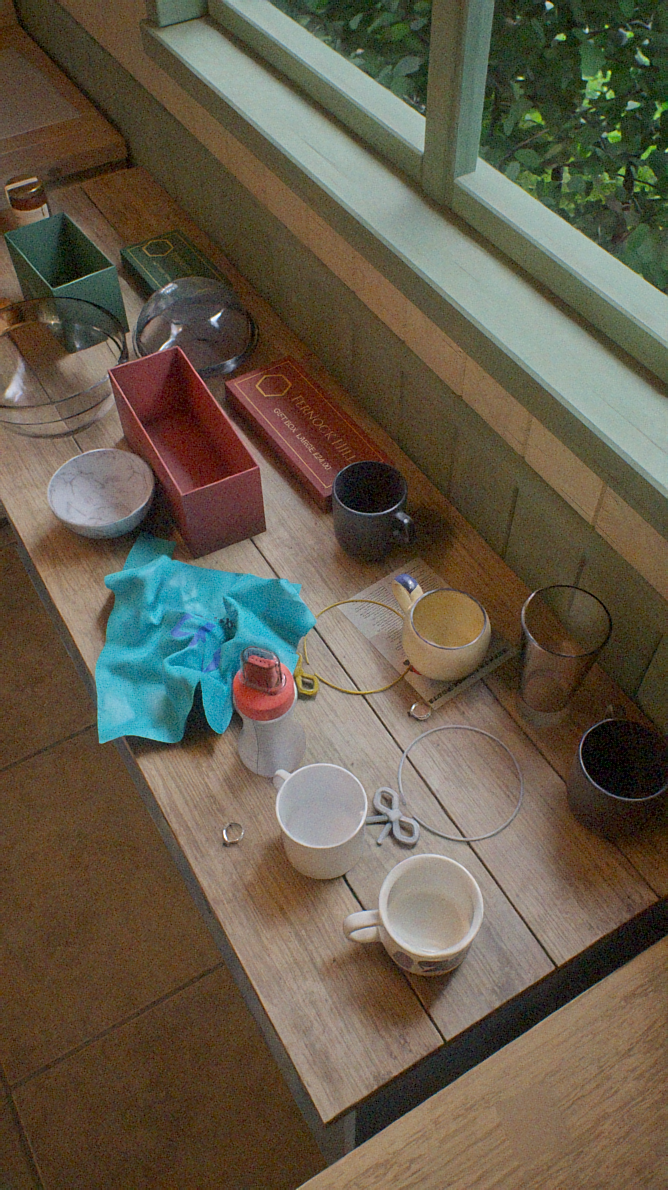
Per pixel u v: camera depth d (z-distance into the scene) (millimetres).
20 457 1294
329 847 861
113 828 1872
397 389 1234
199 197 1571
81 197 1690
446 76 993
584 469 946
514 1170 779
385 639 1100
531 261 1006
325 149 1188
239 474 1107
